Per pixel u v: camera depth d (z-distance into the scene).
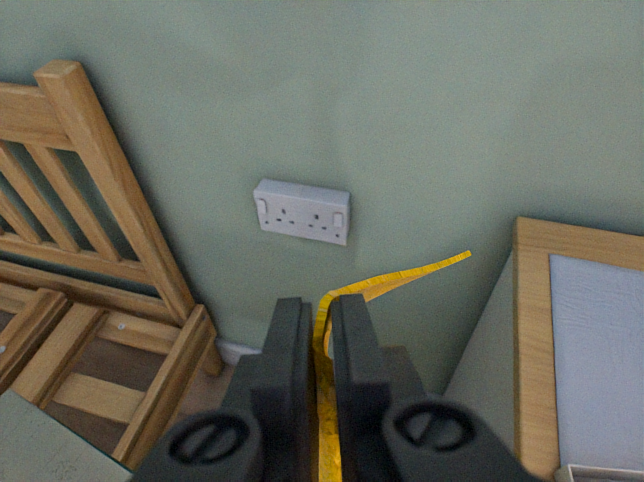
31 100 0.612
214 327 1.155
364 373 0.057
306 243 0.767
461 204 0.601
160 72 0.578
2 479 0.352
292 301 0.088
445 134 0.526
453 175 0.568
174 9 0.504
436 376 1.005
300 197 0.639
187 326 0.985
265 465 0.052
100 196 0.840
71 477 0.351
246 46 0.513
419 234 0.669
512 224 0.602
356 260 0.763
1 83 0.625
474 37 0.435
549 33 0.413
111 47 0.570
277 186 0.659
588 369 0.407
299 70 0.517
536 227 0.532
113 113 0.660
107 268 0.953
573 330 0.435
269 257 0.833
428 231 0.658
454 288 0.744
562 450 0.362
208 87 0.574
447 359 0.932
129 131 0.680
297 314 0.080
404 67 0.478
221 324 1.128
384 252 0.725
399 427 0.052
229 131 0.621
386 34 0.457
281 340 0.069
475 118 0.500
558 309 0.452
